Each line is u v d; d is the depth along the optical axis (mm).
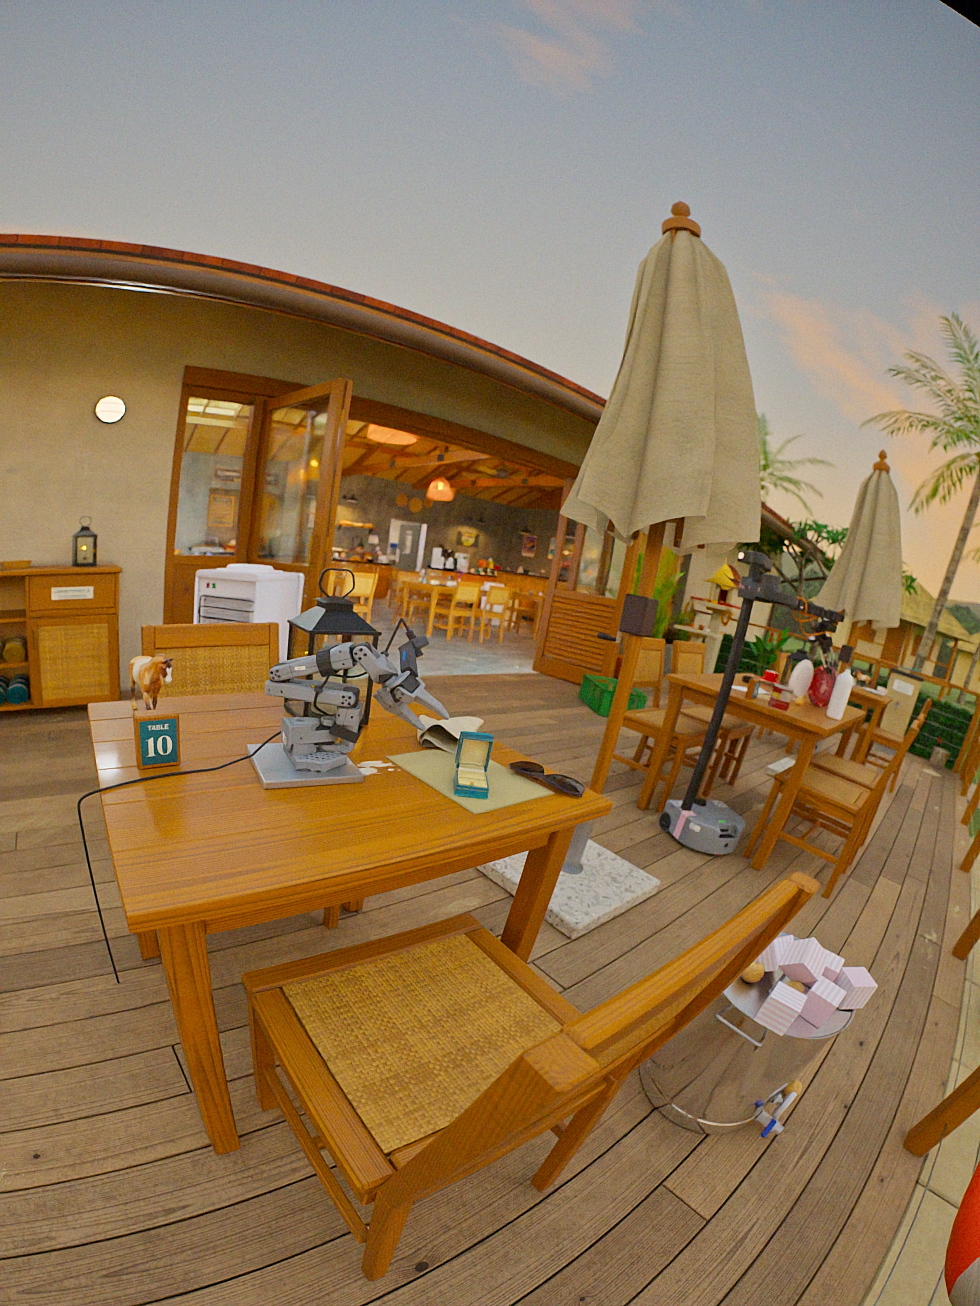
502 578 11740
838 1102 864
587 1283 555
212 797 730
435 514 12860
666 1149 832
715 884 1906
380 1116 557
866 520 2471
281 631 2123
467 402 3966
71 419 2581
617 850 2132
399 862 638
